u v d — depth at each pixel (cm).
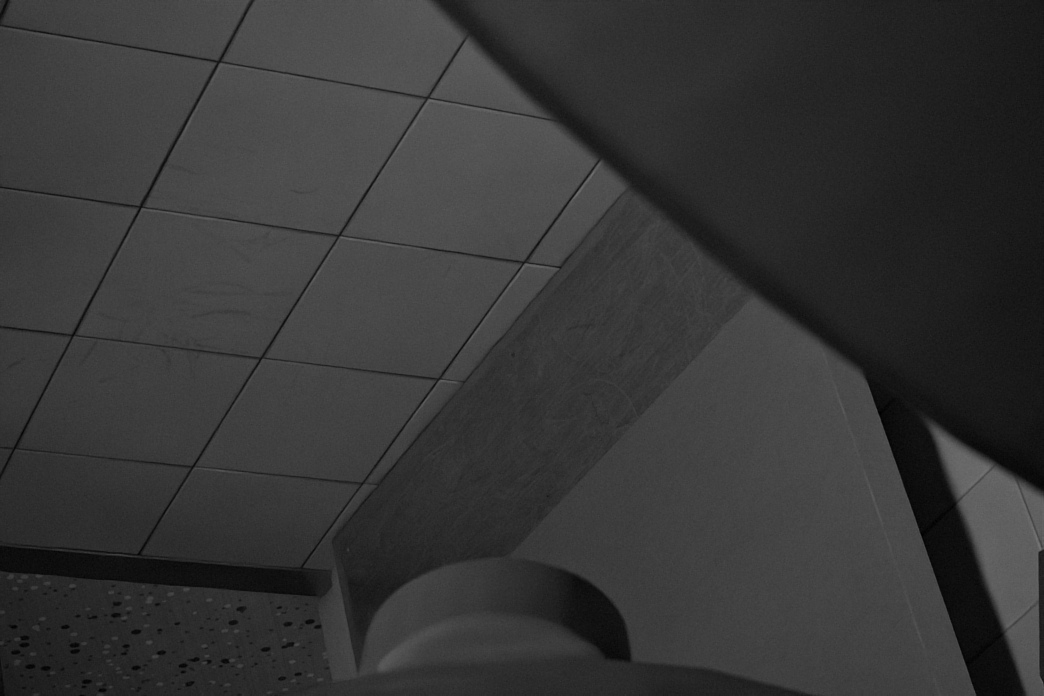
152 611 277.9
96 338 232.6
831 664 191.6
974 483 229.7
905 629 184.4
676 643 210.6
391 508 259.8
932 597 186.4
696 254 216.8
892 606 186.2
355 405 251.1
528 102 216.6
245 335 237.0
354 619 263.4
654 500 216.9
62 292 225.3
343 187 221.2
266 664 294.1
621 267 227.3
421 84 211.6
